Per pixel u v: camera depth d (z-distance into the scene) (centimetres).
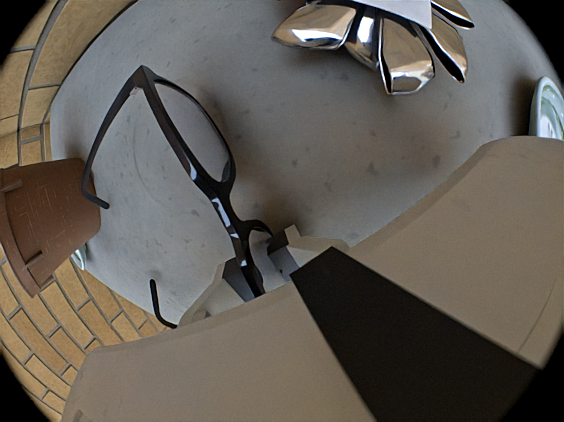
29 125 12.6
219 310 6.6
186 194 10.5
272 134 8.2
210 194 5.7
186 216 11.0
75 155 13.2
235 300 7.4
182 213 11.1
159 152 10.0
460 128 5.7
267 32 6.4
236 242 6.1
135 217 12.6
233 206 10.0
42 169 7.6
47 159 21.3
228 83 7.7
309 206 9.0
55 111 12.8
